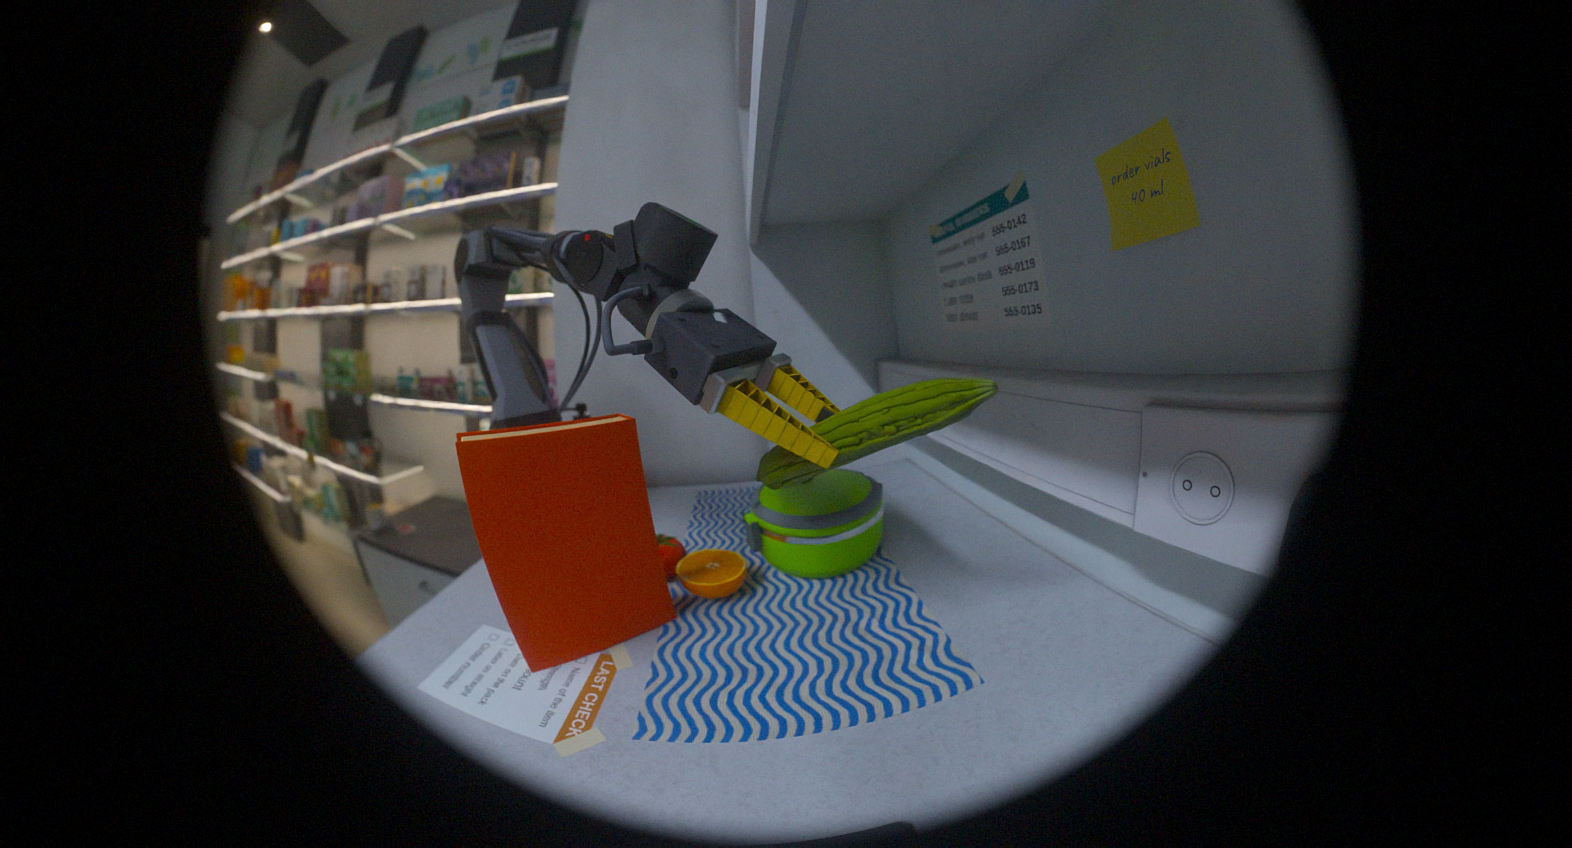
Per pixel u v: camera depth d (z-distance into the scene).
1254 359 0.101
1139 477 0.139
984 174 0.378
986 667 0.144
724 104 0.761
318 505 0.612
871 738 0.107
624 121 0.733
